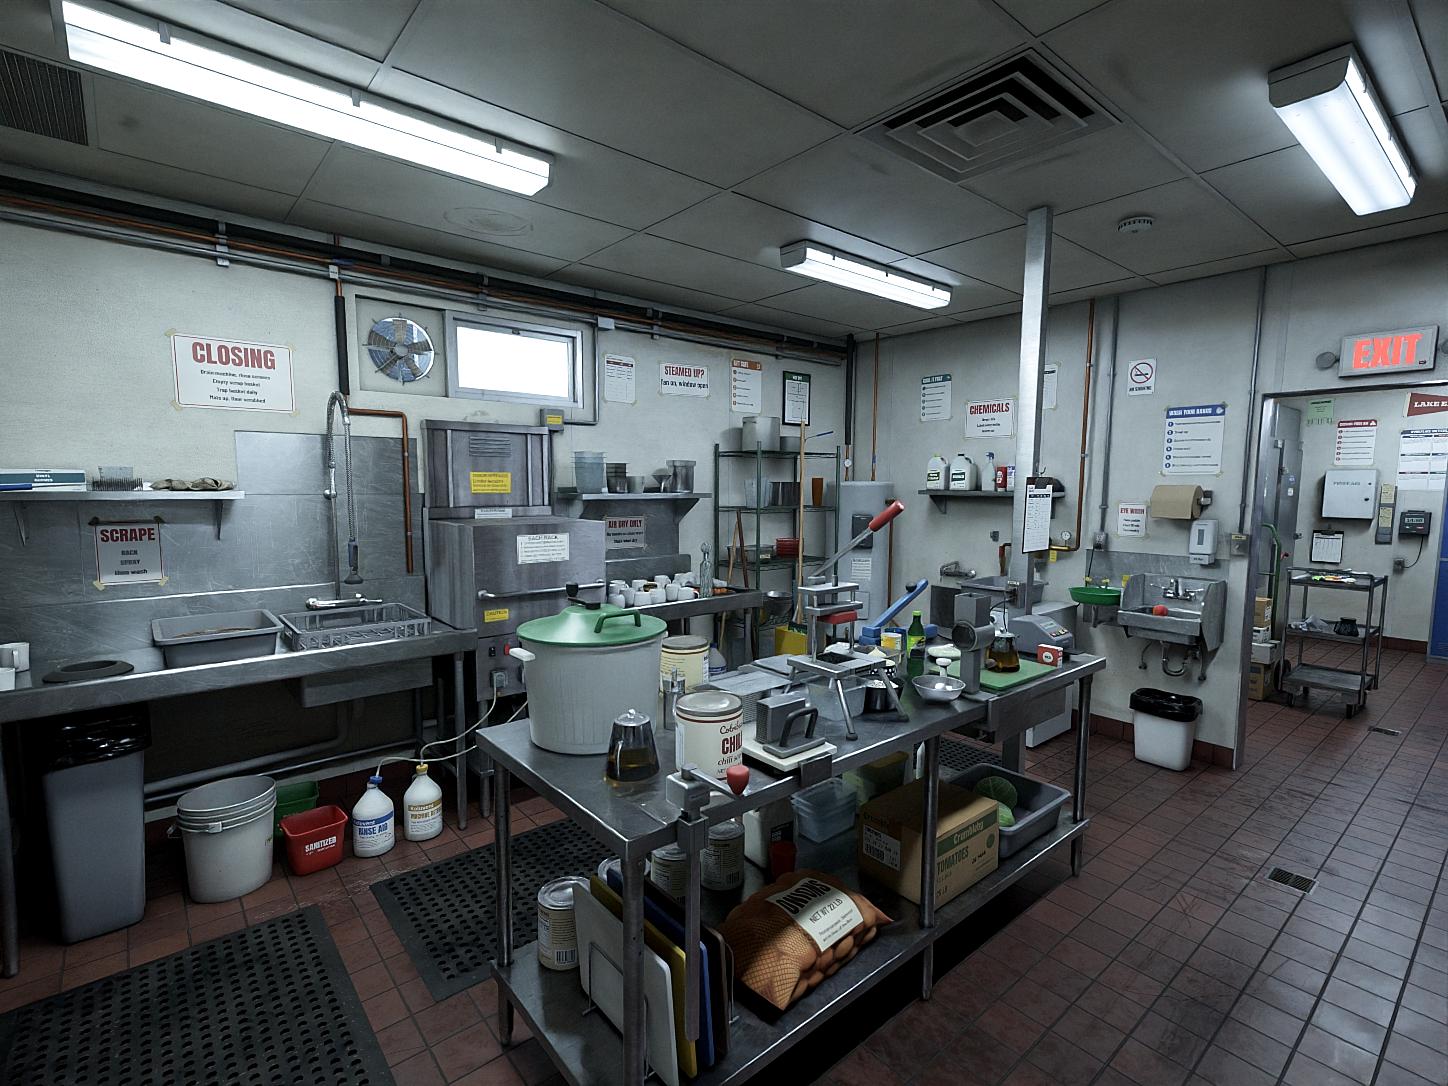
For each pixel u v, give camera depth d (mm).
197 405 2994
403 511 3555
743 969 1850
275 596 3202
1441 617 6258
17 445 2670
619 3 1676
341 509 3374
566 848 2998
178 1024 2049
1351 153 2224
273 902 2639
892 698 2016
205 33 1822
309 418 3262
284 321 3172
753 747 1709
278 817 3029
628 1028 1422
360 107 2052
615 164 2512
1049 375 4540
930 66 1917
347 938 2433
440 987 2189
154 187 2792
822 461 5560
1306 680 4989
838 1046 1981
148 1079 1871
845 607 2020
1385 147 2248
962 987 2214
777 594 5137
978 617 2173
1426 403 6549
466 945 2389
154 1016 2081
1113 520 4299
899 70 1935
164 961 2311
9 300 2630
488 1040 1996
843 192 2744
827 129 2254
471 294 3692
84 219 2740
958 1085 1862
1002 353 4774
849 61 1895
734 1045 1681
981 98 2152
